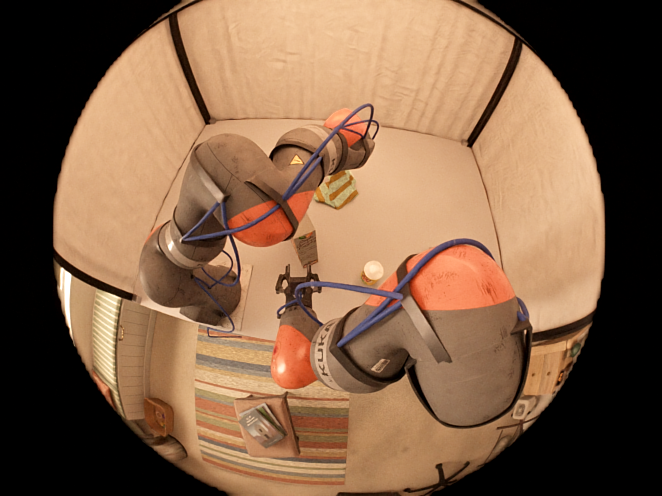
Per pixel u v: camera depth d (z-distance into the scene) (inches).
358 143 23.22
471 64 31.80
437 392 6.51
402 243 39.44
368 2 24.87
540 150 26.44
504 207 38.26
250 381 53.89
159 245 17.72
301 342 17.98
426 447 44.25
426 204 43.08
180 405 47.91
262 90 45.90
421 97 43.35
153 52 24.39
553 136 22.01
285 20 29.51
